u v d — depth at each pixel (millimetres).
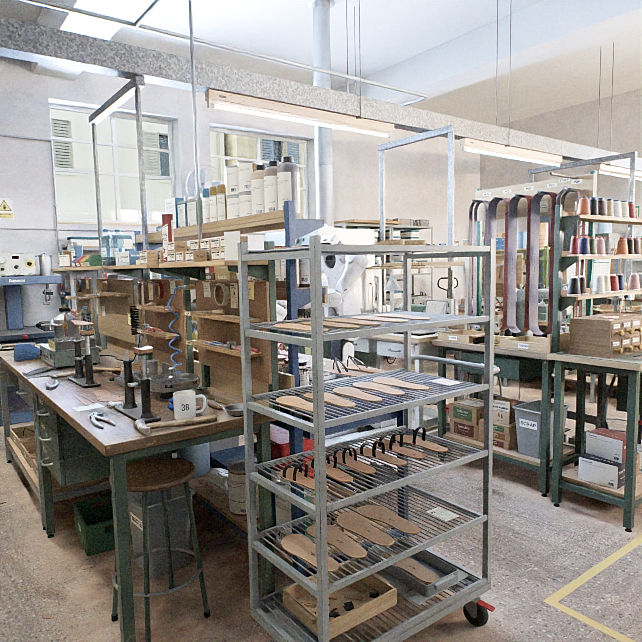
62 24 4497
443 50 5997
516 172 9347
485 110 8655
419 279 9178
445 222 9465
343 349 3370
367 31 5646
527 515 3088
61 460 2545
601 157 5754
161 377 2497
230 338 2298
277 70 6708
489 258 2033
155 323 2988
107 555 2750
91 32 4652
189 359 2708
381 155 4952
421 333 3929
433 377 2243
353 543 1934
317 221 2176
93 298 3993
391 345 4139
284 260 2150
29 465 3464
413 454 2073
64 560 2711
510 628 2137
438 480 3615
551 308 3548
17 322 5506
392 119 4187
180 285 2674
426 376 2273
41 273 5383
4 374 3850
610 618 2184
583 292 3101
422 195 9081
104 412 2162
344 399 1881
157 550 2381
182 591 2429
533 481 3566
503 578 2476
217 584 2477
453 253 2165
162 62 3110
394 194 8701
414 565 2226
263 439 2140
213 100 3351
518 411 3469
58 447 2521
